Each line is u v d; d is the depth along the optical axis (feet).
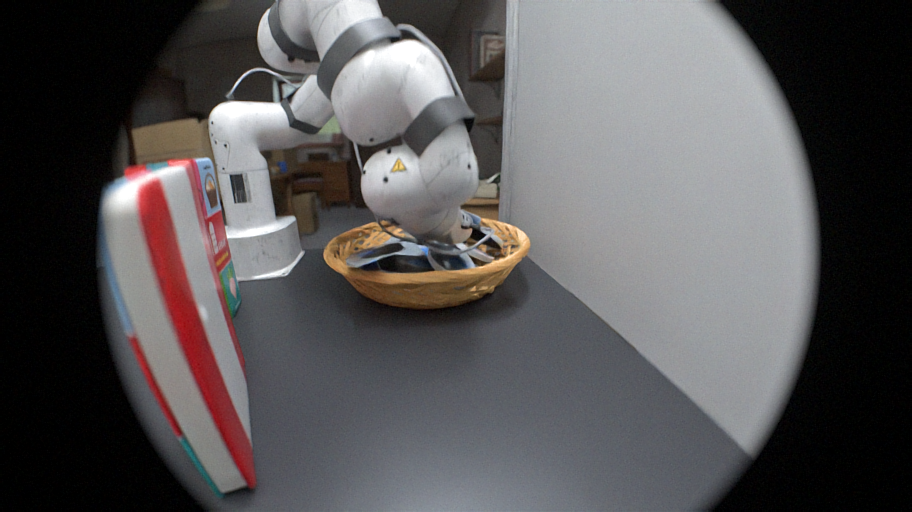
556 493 0.624
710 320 0.795
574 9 1.273
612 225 1.194
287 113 1.654
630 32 0.980
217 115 1.398
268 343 1.116
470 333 1.200
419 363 1.037
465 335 1.188
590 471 0.668
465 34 10.876
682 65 0.803
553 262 1.680
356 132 1.040
